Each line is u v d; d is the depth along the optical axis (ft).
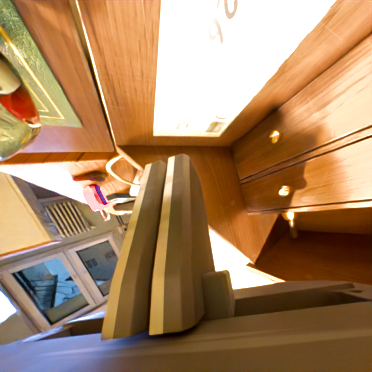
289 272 0.838
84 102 0.304
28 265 5.905
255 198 0.869
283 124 0.586
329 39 0.337
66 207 6.199
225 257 3.209
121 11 0.191
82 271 6.854
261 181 0.785
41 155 0.523
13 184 2.937
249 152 0.776
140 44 0.233
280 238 1.311
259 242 1.074
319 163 0.537
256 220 1.054
